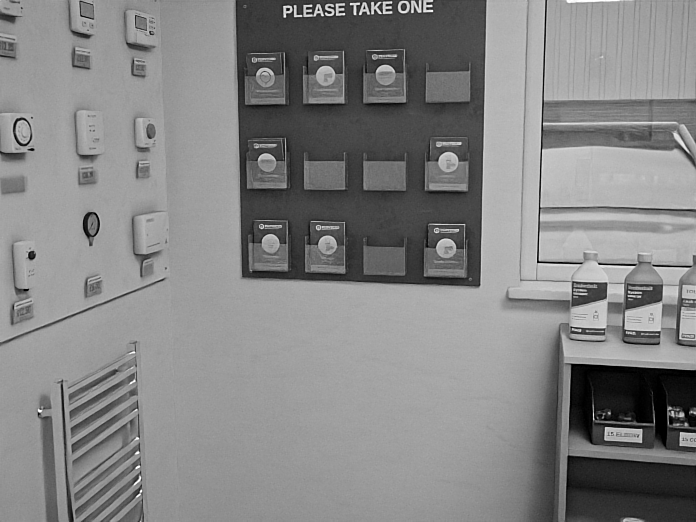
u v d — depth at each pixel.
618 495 2.361
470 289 2.418
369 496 2.590
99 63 2.137
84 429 2.029
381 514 2.590
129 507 2.266
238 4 2.436
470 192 2.365
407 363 2.496
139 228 2.331
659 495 2.360
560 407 2.140
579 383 2.375
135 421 2.306
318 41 2.399
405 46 2.344
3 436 1.822
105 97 2.172
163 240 2.448
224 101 2.502
